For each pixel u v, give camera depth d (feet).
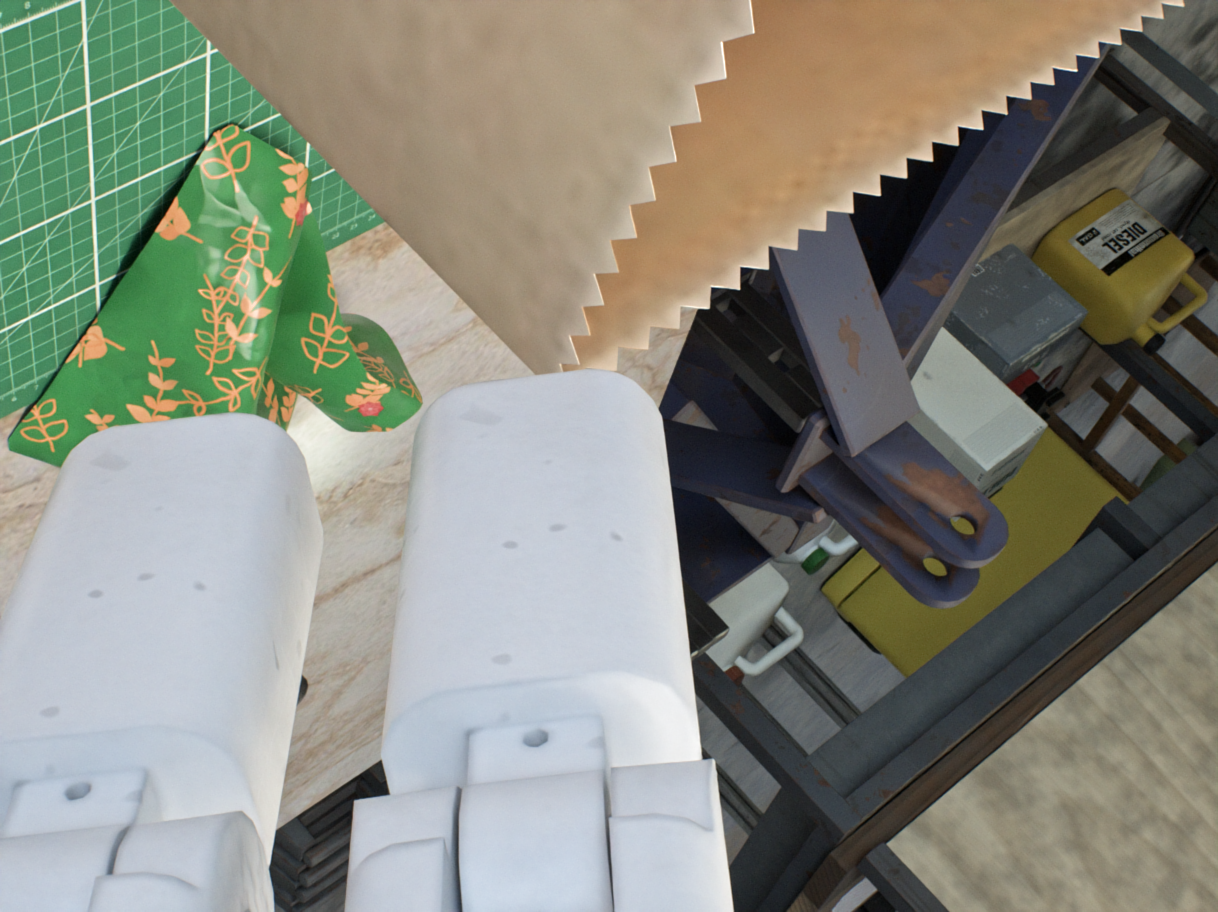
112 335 2.489
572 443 0.320
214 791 0.275
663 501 0.315
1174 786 9.472
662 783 0.250
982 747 9.377
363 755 4.628
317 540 0.350
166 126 2.300
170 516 0.315
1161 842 9.267
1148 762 9.523
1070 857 9.111
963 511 4.403
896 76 0.810
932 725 9.490
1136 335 12.075
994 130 5.248
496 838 0.246
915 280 4.842
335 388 2.700
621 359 3.903
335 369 2.663
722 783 12.873
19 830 0.264
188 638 0.286
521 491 0.309
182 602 0.293
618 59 0.615
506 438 0.324
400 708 0.270
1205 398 20.642
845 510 4.554
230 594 0.298
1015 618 9.985
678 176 0.765
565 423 0.326
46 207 2.255
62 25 2.049
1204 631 10.082
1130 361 13.507
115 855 0.253
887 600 18.246
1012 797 9.236
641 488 0.311
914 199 6.952
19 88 2.075
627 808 0.247
